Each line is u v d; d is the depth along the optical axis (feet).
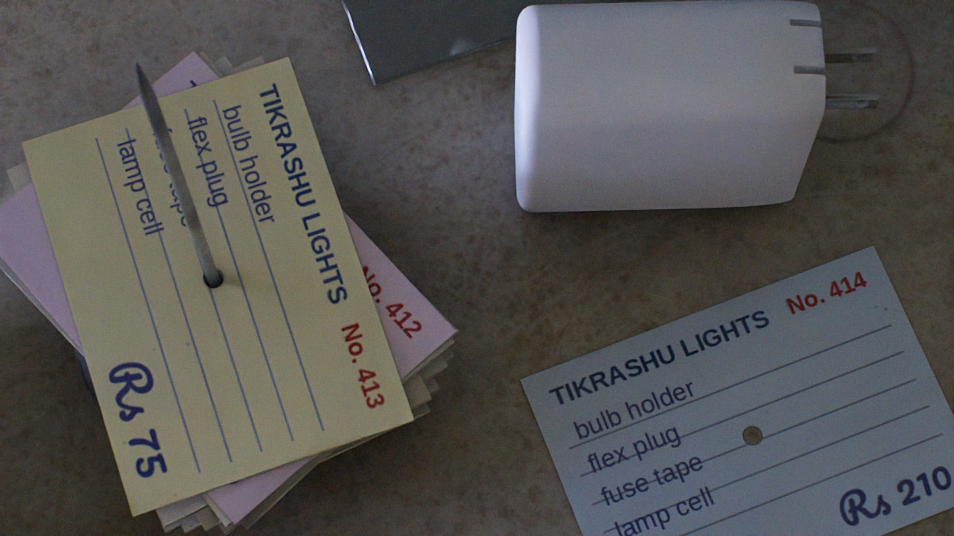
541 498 1.923
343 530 1.915
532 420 1.946
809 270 1.988
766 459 1.931
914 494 1.920
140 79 1.471
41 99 2.051
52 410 1.953
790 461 1.930
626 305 1.981
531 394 1.952
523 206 1.974
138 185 1.891
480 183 2.020
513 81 2.053
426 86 2.052
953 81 2.050
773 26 1.791
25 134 2.040
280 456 1.812
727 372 1.957
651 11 1.800
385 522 1.917
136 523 1.919
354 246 1.874
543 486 1.927
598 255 1.996
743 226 2.005
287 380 1.833
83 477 1.933
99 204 1.886
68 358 1.968
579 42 1.787
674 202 1.964
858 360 1.960
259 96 1.918
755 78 1.778
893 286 1.985
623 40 1.787
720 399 1.949
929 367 1.958
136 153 1.901
